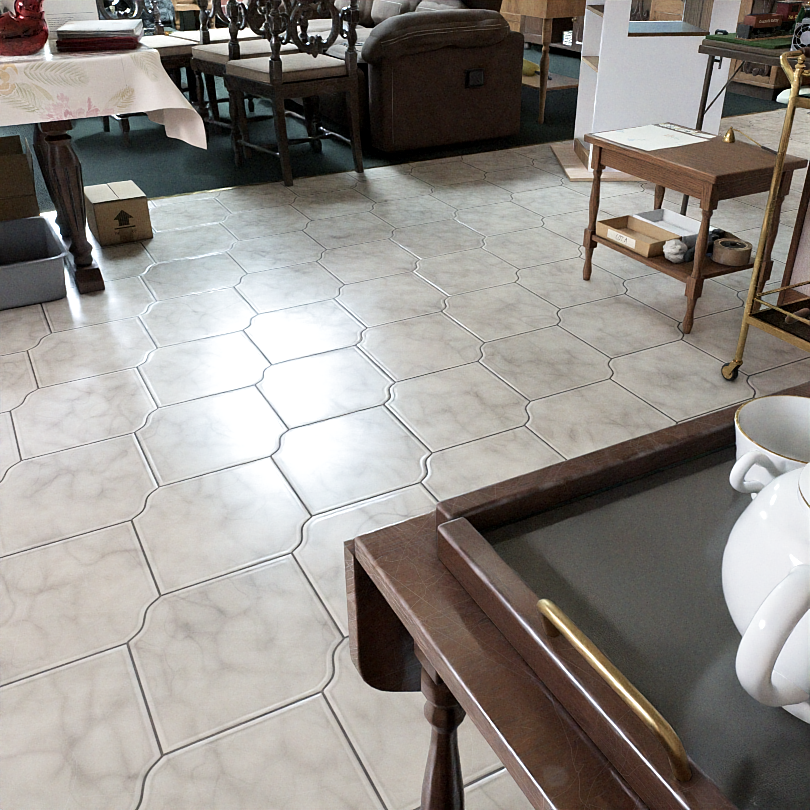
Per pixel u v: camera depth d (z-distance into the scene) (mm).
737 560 431
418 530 588
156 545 1693
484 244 3194
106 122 4857
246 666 1419
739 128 4824
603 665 402
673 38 3707
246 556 1662
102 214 3158
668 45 3722
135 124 5060
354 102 3950
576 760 428
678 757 373
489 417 2107
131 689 1380
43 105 2230
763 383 2245
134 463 1946
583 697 433
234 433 2054
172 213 3558
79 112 2276
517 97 4420
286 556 1660
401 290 2816
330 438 2030
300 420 2103
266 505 1804
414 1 4794
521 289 2814
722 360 2360
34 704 1355
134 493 1845
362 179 3981
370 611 629
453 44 4121
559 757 430
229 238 3279
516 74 4358
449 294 2783
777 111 5213
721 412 668
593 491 611
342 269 2985
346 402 2178
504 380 2272
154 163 4270
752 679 379
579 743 437
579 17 6841
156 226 3413
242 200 3709
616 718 416
